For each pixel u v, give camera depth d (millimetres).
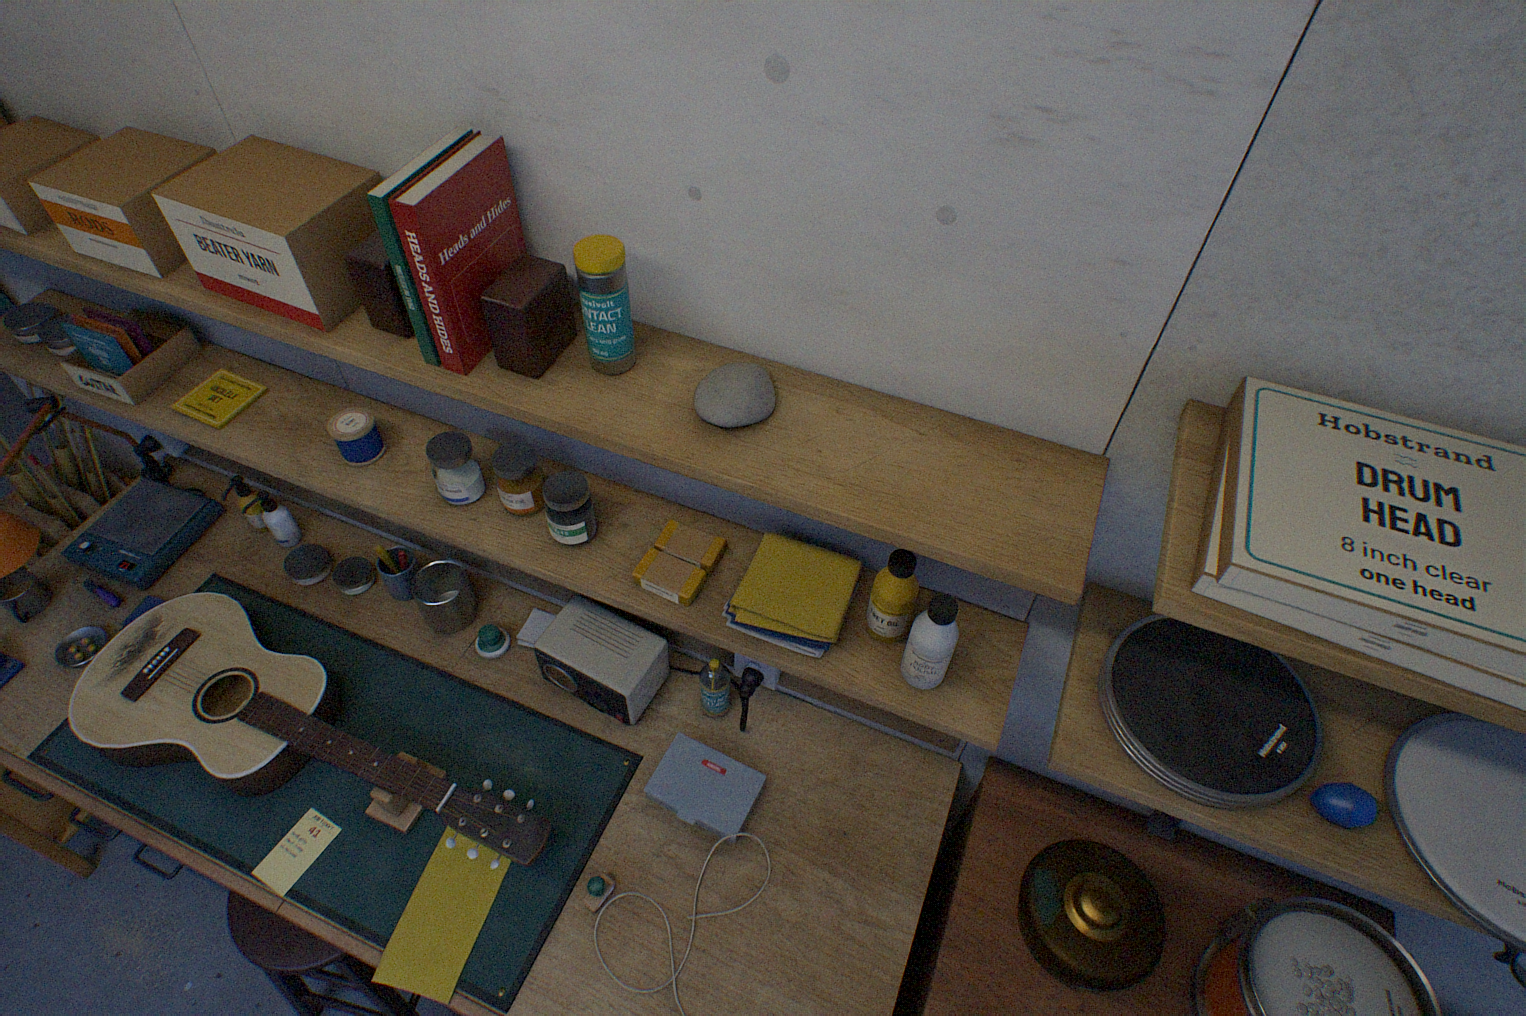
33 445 3125
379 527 1723
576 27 804
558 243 1008
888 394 964
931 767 1481
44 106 1217
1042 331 835
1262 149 650
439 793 1345
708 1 738
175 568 1731
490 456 1335
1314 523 656
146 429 1744
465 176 868
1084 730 923
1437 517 661
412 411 1401
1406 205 638
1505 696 610
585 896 1326
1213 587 661
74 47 1104
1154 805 886
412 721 1520
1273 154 649
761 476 883
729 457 899
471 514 1260
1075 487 878
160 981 2024
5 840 2228
